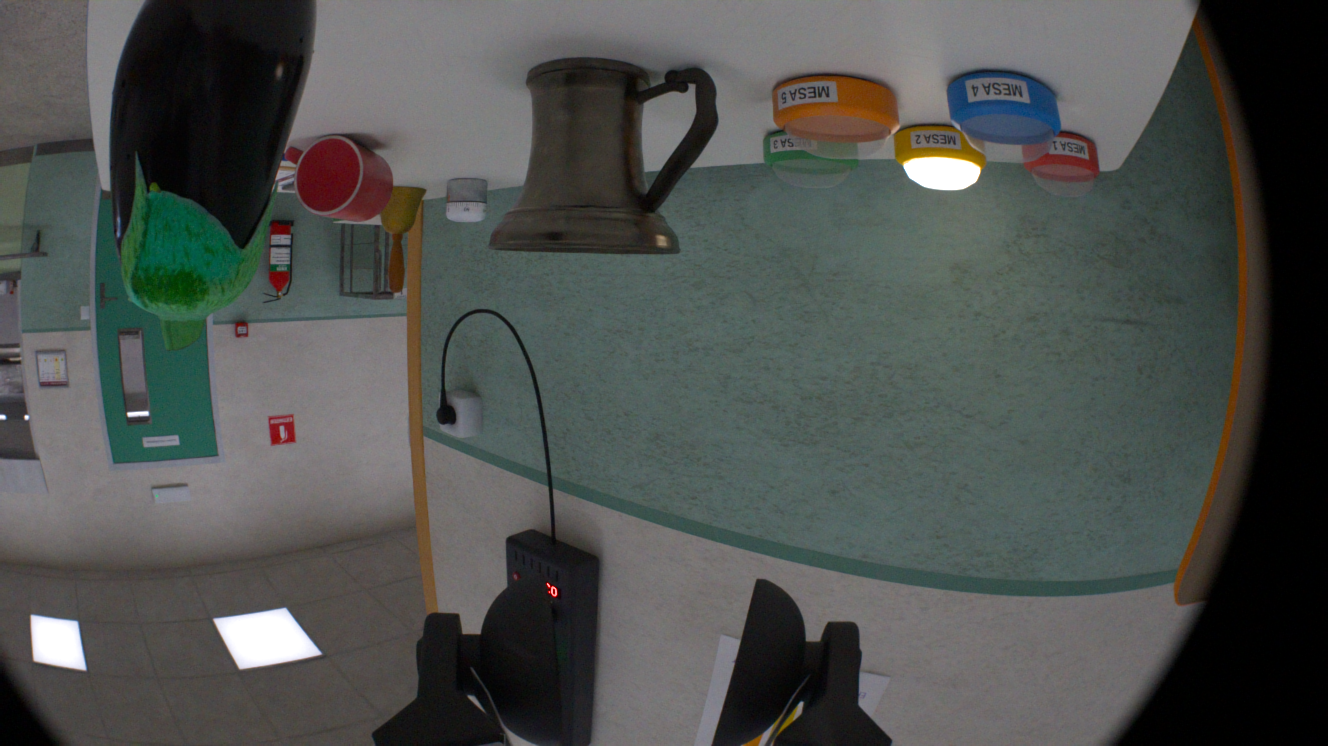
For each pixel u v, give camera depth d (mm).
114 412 2601
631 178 360
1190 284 277
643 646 871
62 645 1138
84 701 844
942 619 532
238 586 2918
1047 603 414
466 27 290
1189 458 250
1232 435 95
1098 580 351
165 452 2905
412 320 1279
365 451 4120
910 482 592
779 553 712
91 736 612
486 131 555
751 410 747
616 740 916
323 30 270
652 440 857
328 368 3885
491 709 80
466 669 90
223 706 1651
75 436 2308
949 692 491
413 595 3332
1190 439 255
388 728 60
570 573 877
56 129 1832
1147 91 148
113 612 1904
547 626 88
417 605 3212
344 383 3984
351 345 4017
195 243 145
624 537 897
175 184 136
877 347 628
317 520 3798
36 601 1298
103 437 2505
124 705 1116
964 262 547
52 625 1228
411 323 1282
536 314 1015
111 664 1384
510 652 86
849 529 645
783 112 359
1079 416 430
